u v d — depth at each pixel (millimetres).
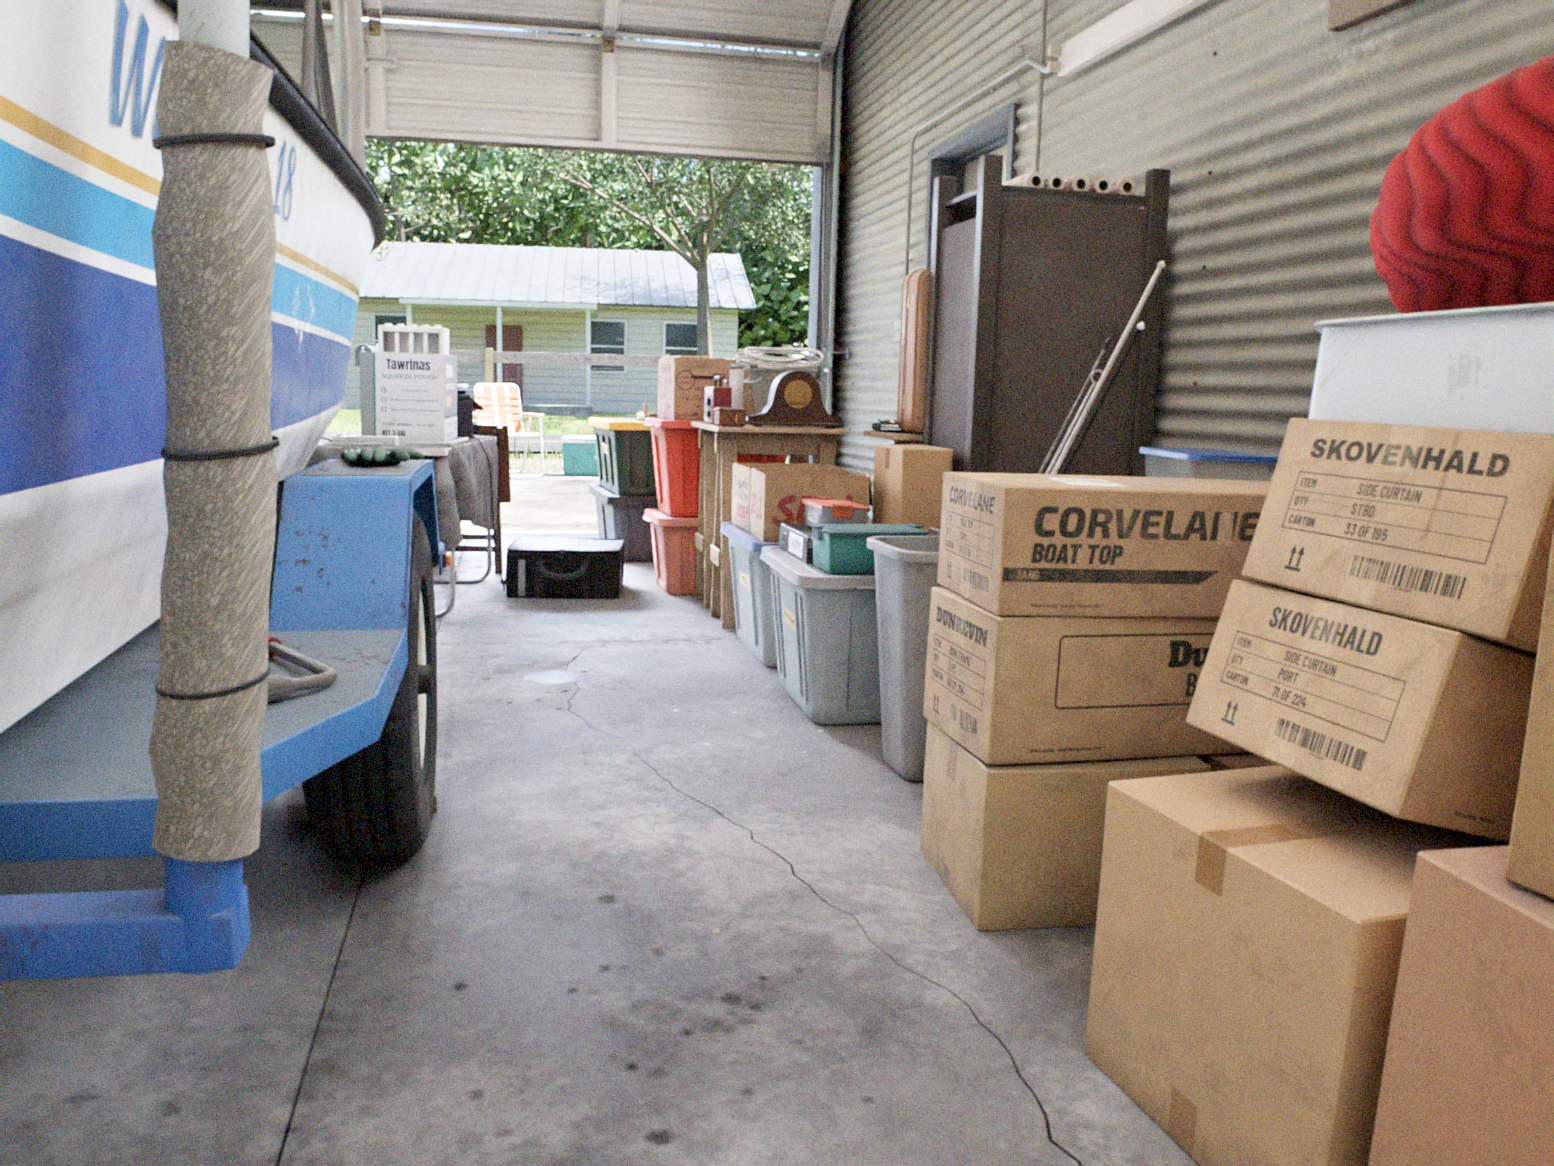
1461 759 1182
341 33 2912
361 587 1789
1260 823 1374
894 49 6124
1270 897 1228
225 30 791
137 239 970
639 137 6753
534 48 6544
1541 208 1180
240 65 792
